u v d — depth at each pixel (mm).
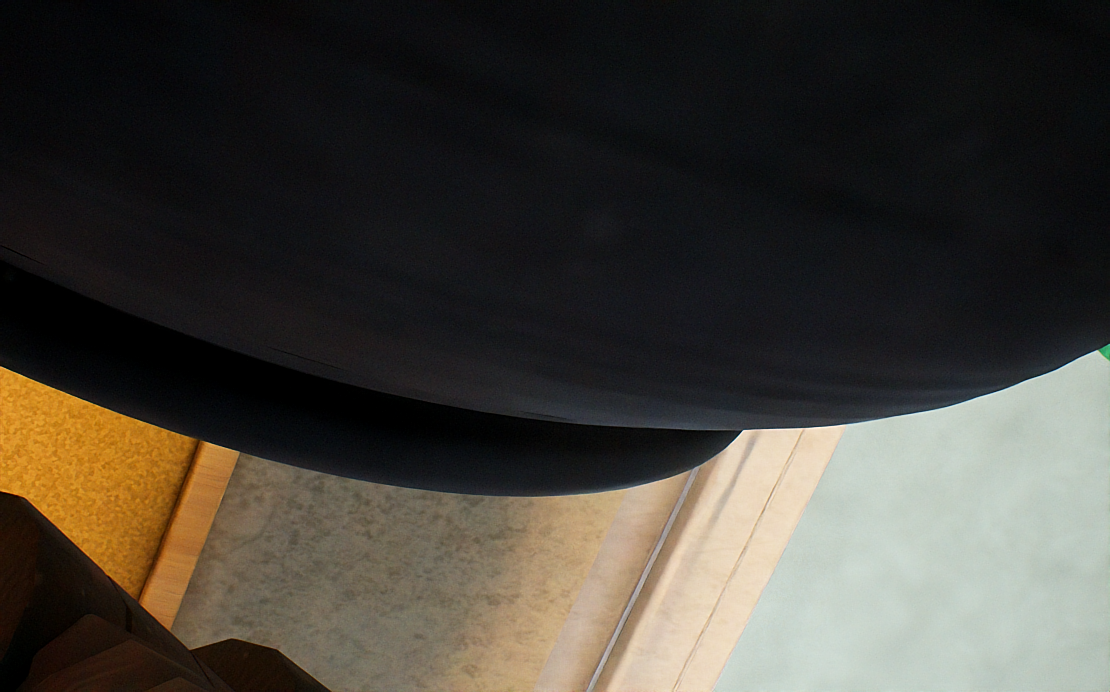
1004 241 162
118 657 70
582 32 140
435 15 139
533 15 139
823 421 190
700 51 142
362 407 193
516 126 144
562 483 208
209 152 148
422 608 1083
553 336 163
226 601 1054
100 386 189
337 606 1071
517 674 1115
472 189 148
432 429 196
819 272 158
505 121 144
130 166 151
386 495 1049
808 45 143
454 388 177
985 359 180
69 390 190
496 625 1098
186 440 996
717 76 143
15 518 75
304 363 180
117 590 78
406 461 197
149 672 69
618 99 143
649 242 153
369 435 194
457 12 139
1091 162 159
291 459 194
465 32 140
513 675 1115
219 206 152
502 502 1067
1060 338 182
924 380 180
